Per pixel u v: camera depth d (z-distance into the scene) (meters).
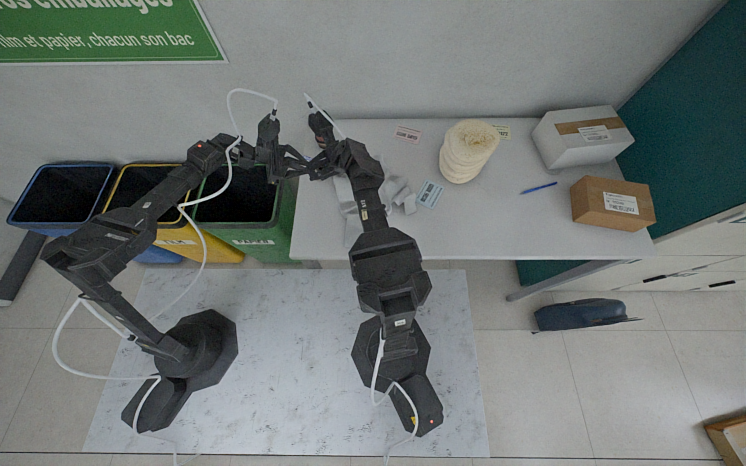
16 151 1.190
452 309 0.747
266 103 0.952
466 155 0.757
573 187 0.835
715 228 0.720
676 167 0.769
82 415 1.365
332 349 0.710
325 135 0.593
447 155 0.813
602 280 1.259
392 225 0.811
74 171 1.251
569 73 0.844
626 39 0.751
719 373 1.399
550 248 0.774
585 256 0.764
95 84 0.886
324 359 0.701
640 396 1.364
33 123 1.041
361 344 0.706
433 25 0.721
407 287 0.330
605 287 1.398
